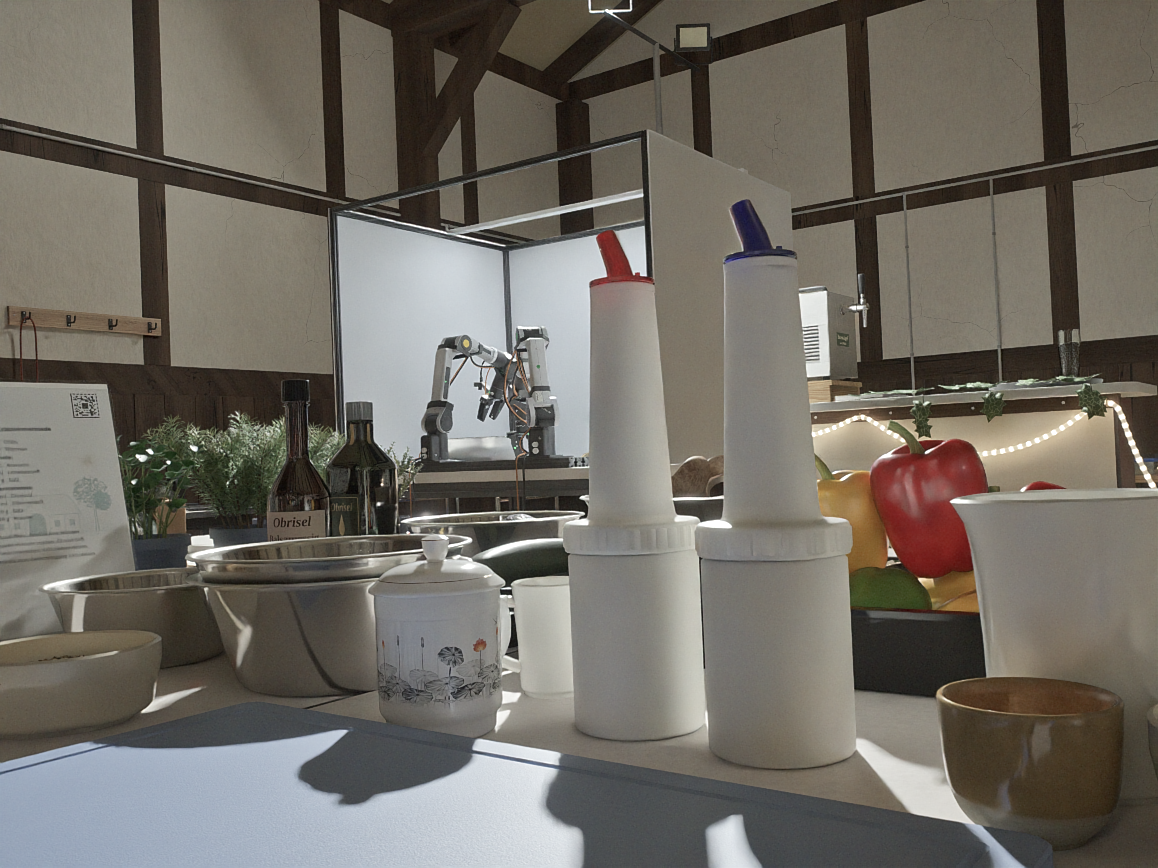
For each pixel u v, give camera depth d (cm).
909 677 74.7
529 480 315.5
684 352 300.7
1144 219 553.2
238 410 532.8
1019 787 45.0
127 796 52.9
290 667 81.6
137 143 494.2
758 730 59.5
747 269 62.0
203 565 83.3
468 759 56.9
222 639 85.0
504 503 696.6
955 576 82.3
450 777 53.8
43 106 459.2
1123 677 50.9
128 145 490.7
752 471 61.3
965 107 607.2
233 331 532.5
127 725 76.3
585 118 761.0
